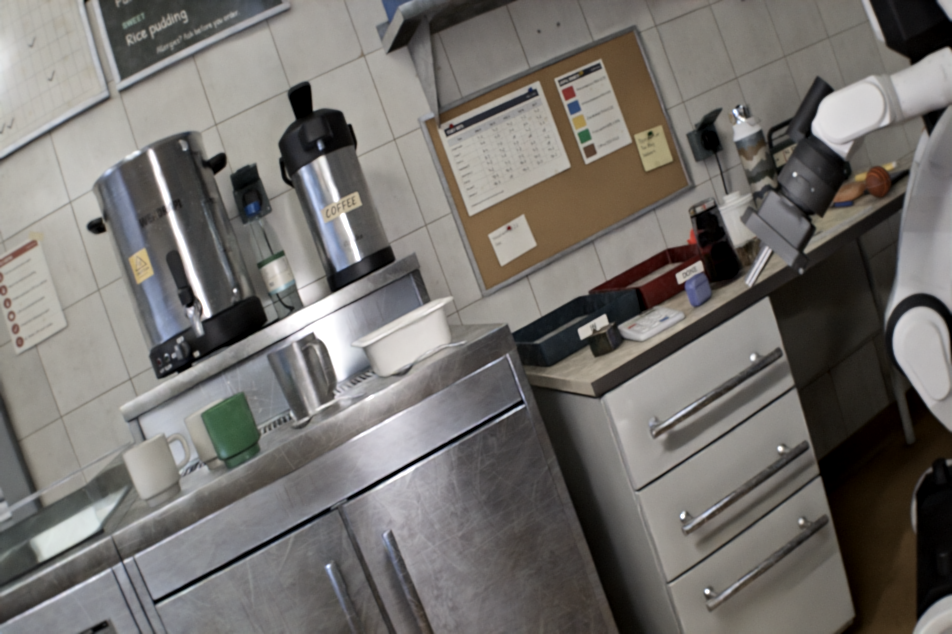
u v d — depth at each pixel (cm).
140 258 167.0
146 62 193.5
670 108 232.6
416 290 180.3
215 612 126.2
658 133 229.5
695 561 156.1
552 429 187.4
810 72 246.1
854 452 249.2
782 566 161.7
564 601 141.6
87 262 191.4
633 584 173.3
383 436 135.6
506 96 217.9
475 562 137.5
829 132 117.0
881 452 249.3
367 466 134.9
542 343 179.1
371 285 175.2
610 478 163.2
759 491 160.0
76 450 190.3
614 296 196.7
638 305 185.6
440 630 135.9
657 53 231.6
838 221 173.0
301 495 132.0
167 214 166.7
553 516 141.1
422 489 135.2
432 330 146.6
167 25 194.8
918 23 128.3
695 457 156.1
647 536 155.6
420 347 146.2
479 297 217.6
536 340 212.9
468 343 139.6
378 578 133.2
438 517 135.9
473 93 215.3
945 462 169.0
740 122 203.0
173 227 167.1
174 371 170.3
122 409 161.4
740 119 202.5
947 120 131.3
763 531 160.3
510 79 217.9
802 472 162.8
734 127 204.9
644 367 153.9
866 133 115.2
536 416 142.5
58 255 189.3
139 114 194.7
